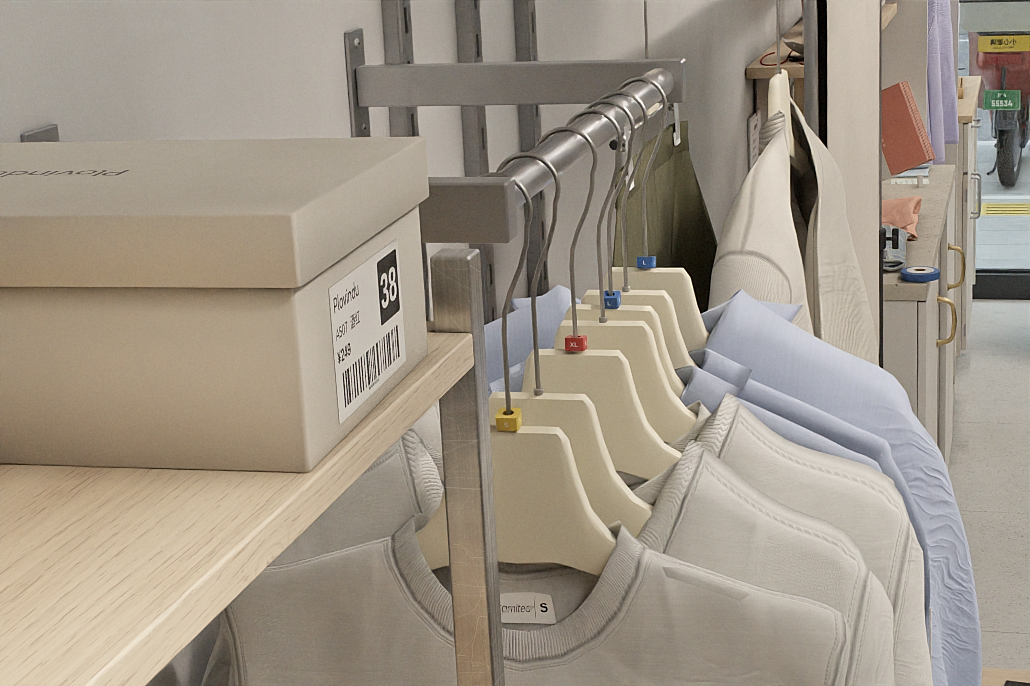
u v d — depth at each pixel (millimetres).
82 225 747
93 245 748
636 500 1209
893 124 4741
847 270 2098
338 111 1630
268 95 1480
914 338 3955
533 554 1158
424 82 1641
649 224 1941
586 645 1162
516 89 1621
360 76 1656
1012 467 5442
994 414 5933
